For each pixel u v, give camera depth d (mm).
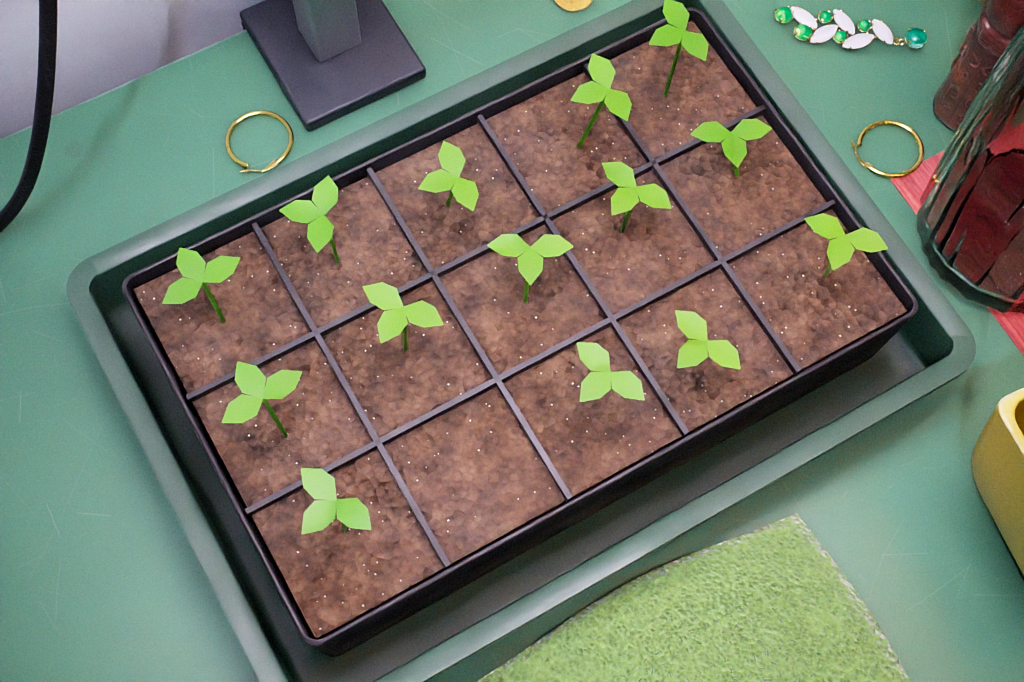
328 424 533
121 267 574
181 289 515
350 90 637
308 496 522
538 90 592
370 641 548
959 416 593
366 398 537
